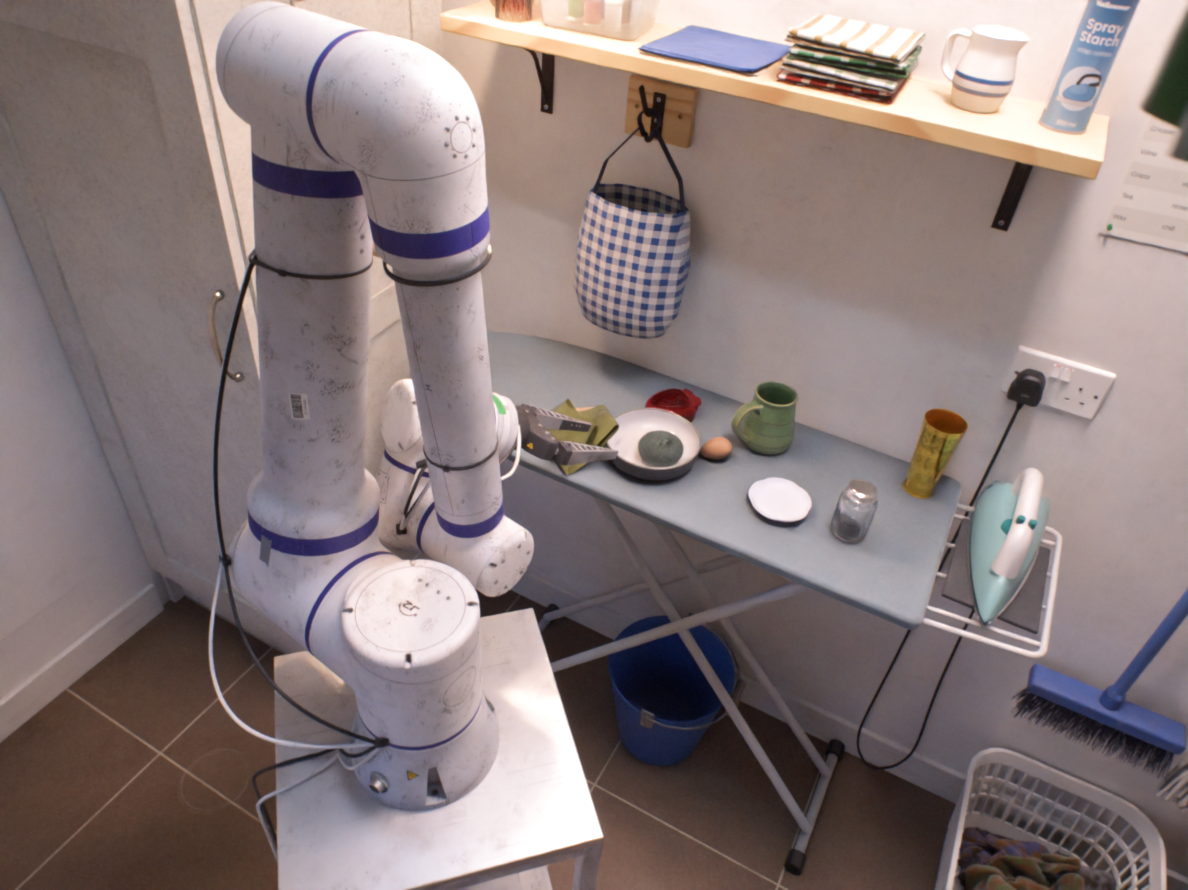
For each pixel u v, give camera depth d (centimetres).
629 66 117.8
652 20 132.7
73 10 115.2
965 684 175.6
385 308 165.2
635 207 151.6
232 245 127.0
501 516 106.9
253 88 75.1
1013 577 123.8
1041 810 184.5
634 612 216.7
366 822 105.1
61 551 189.1
